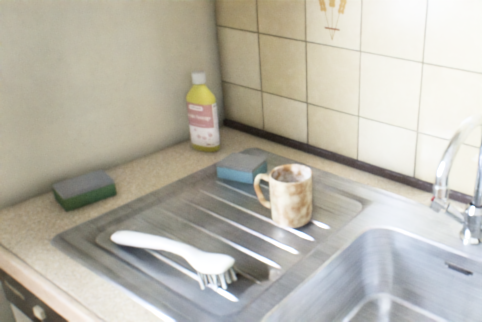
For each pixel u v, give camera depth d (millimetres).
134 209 873
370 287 890
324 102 1077
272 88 1152
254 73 1169
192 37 1136
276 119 1178
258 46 1134
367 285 885
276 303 665
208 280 693
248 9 1114
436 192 613
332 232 845
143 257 755
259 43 1132
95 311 638
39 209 862
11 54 818
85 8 907
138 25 1009
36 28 842
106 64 968
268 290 689
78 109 939
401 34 919
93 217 846
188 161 1074
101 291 674
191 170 1034
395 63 946
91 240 784
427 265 837
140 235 760
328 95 1064
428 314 858
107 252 754
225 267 674
